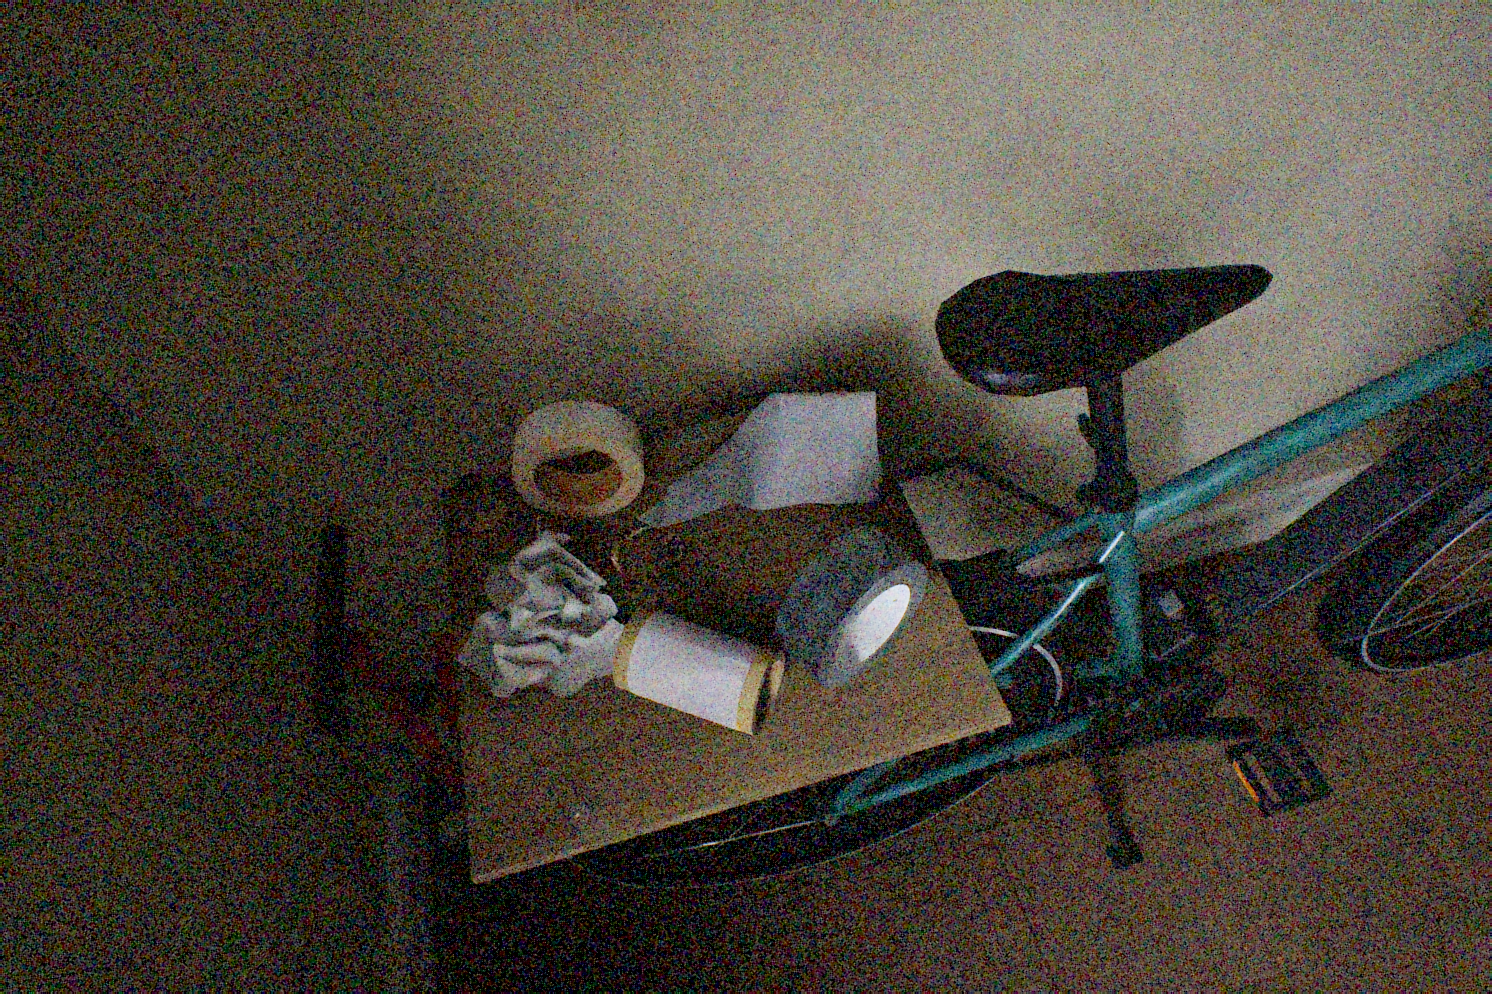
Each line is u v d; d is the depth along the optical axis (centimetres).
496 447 105.2
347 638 100.5
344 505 105.5
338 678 92.8
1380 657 138.2
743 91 81.9
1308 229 114.8
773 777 69.2
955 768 112.7
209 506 100.2
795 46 80.2
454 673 79.0
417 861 136.3
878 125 88.0
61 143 70.2
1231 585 112.2
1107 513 87.3
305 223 80.0
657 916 135.3
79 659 73.3
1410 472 99.6
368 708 136.5
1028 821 141.1
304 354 89.5
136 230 76.5
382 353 91.9
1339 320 130.4
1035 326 65.5
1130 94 93.0
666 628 70.1
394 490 105.8
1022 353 63.9
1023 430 129.5
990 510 142.1
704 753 70.8
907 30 81.8
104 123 70.0
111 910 69.7
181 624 90.1
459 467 106.0
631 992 129.1
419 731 116.3
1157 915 131.7
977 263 104.3
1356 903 131.2
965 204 97.7
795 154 88.0
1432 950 126.9
